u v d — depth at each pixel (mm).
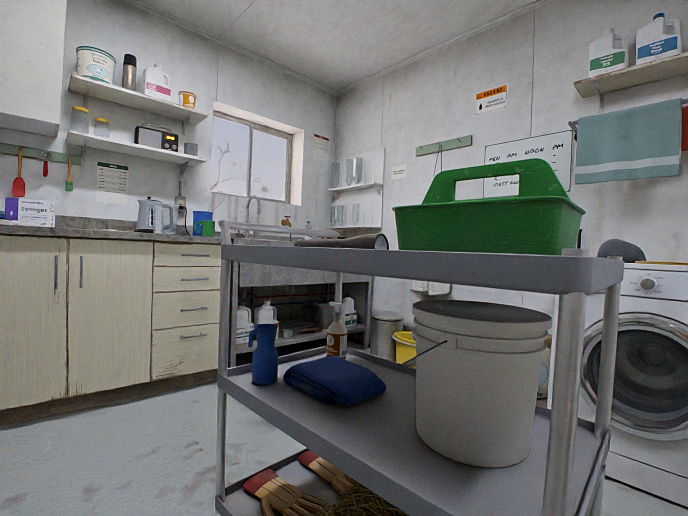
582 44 1844
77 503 1041
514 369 547
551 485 352
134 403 1744
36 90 1620
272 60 2828
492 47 2222
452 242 570
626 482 1224
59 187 1941
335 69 2934
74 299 1548
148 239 1730
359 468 538
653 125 1436
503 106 2167
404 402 806
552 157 1953
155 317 1792
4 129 1763
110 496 1083
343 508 783
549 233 475
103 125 2072
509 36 2140
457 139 2334
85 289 1576
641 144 1469
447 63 2468
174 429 1518
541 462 580
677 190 1556
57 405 1579
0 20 1511
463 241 557
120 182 2149
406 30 2366
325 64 2860
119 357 1684
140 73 2193
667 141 1405
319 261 610
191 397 1853
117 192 2141
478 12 2144
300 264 648
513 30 2121
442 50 2500
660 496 1151
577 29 1861
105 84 1871
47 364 1488
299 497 906
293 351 2794
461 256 425
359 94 3137
